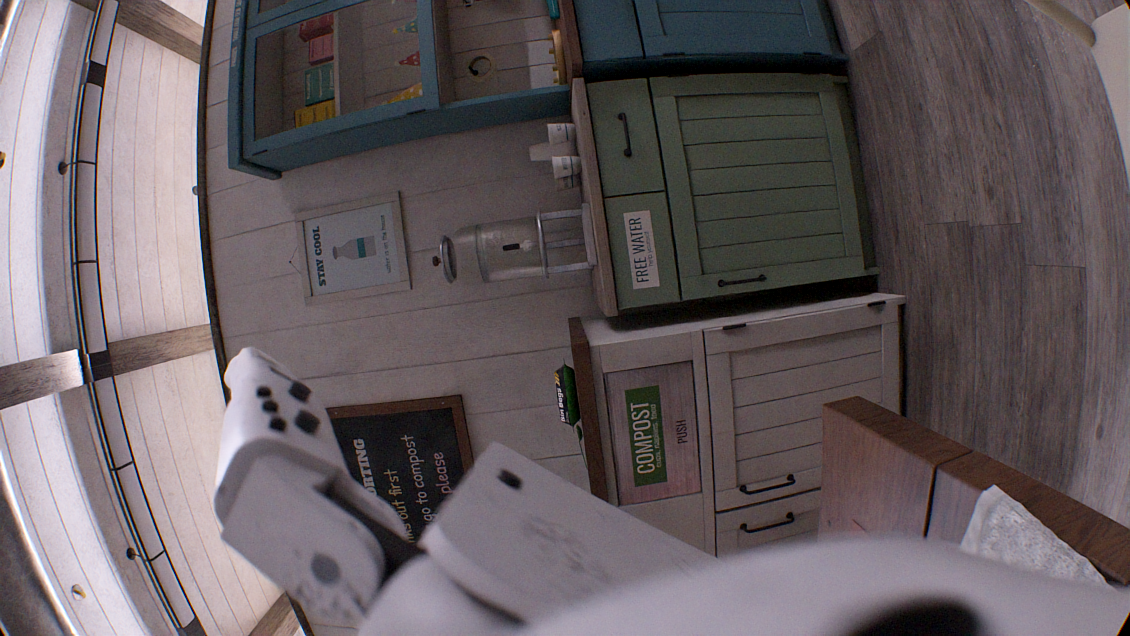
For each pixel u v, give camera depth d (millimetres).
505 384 1807
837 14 1217
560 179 1576
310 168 1740
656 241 1305
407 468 1820
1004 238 780
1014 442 772
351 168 1741
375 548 52
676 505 1234
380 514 61
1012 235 752
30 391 989
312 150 1557
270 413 63
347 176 1743
